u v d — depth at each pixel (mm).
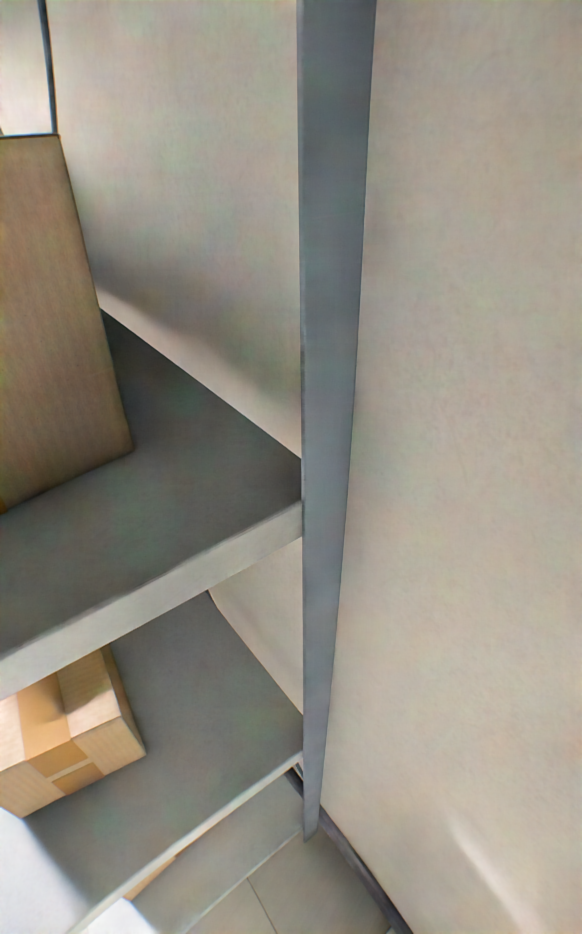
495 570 260
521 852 352
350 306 222
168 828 480
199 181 347
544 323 182
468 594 288
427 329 233
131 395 398
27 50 550
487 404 222
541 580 235
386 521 330
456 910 525
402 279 233
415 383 256
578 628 226
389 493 315
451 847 461
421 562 315
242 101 270
